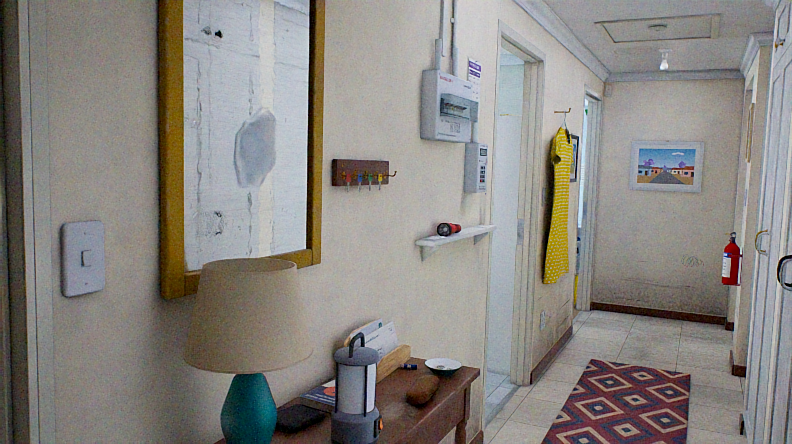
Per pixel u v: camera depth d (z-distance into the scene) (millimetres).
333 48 1718
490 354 4331
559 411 3670
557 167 4091
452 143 2575
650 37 4373
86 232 1050
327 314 1781
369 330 1900
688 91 5849
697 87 5815
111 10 1077
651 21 3859
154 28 1163
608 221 6236
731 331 5631
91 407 1094
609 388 4058
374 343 1825
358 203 1900
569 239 5061
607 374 4334
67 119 1017
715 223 5833
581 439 3283
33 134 963
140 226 1164
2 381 990
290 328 1163
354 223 1886
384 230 2069
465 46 2636
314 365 1737
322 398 1567
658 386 4122
